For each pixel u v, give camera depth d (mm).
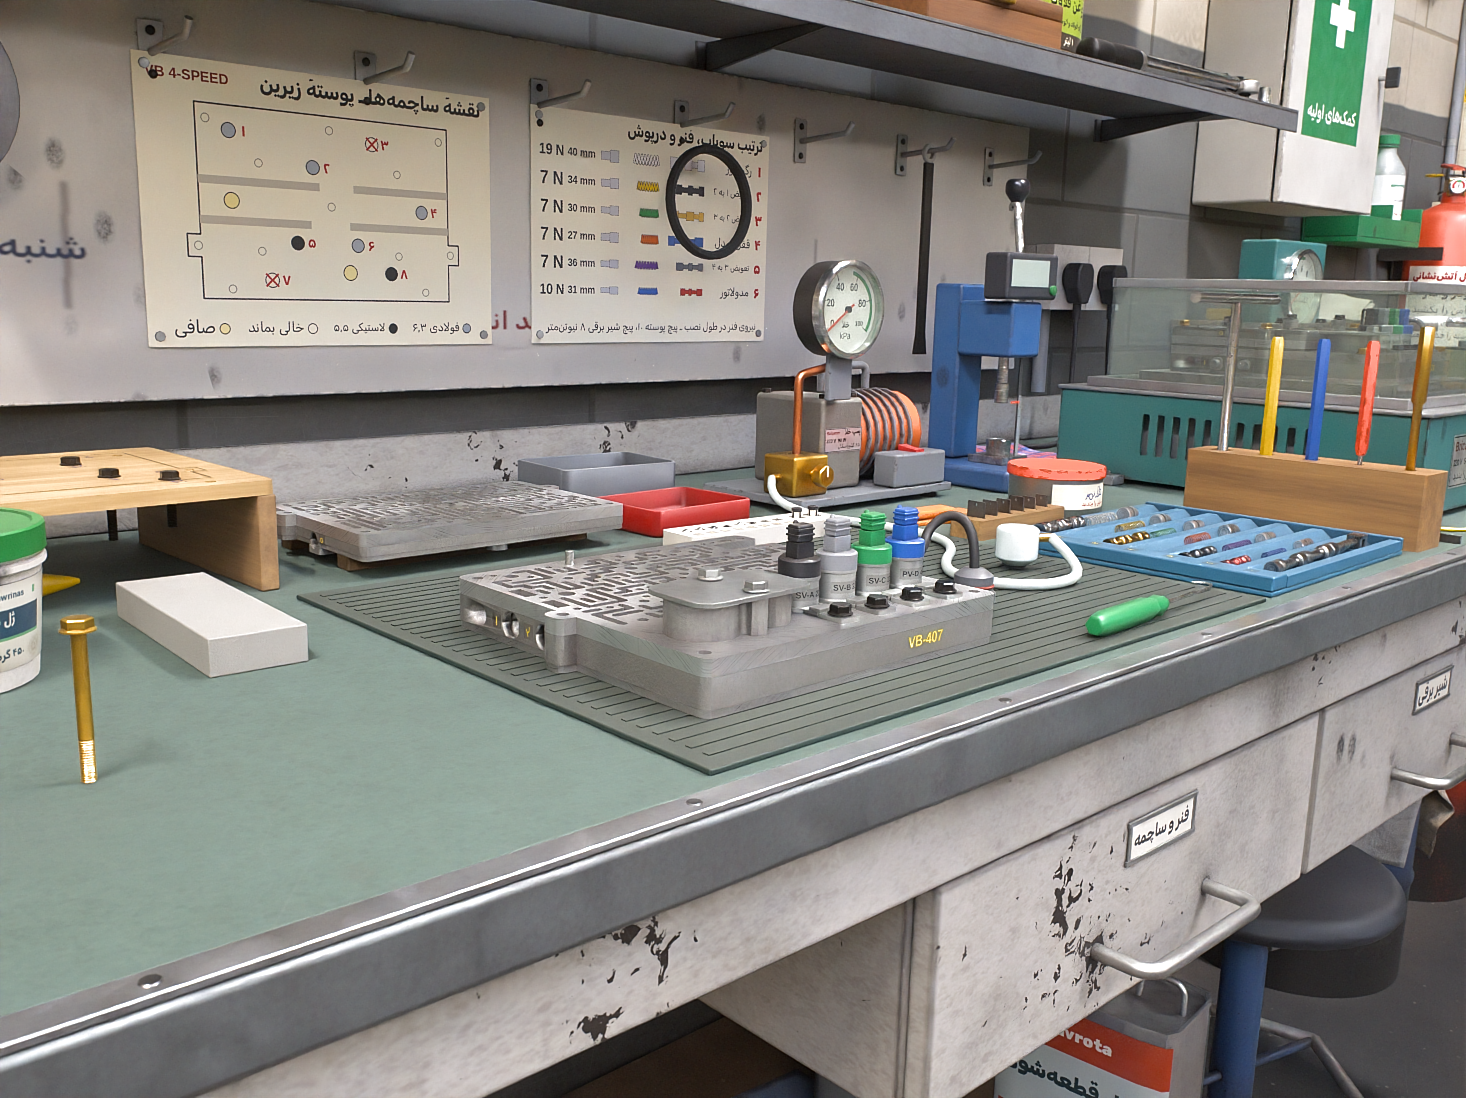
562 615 647
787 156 1370
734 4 1015
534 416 1242
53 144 897
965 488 1316
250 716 577
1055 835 694
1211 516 1111
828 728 571
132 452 908
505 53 1124
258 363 1020
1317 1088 1802
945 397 1371
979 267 1623
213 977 362
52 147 897
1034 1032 711
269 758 527
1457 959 2169
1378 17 2034
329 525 863
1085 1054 1151
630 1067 1440
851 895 573
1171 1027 1119
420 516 906
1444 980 2101
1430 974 2118
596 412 1291
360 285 1065
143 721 567
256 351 1017
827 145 1408
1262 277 1597
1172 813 781
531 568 746
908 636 664
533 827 466
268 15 982
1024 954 690
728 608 600
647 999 496
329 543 866
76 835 450
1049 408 1812
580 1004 473
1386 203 2332
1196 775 797
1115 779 720
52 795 484
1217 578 884
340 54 1025
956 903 638
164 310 963
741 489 1180
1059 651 705
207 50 956
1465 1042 1925
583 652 638
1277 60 1882
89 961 368
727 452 1405
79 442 968
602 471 1112
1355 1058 1877
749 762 533
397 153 1069
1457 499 1226
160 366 969
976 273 1621
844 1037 681
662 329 1289
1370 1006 2017
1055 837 694
